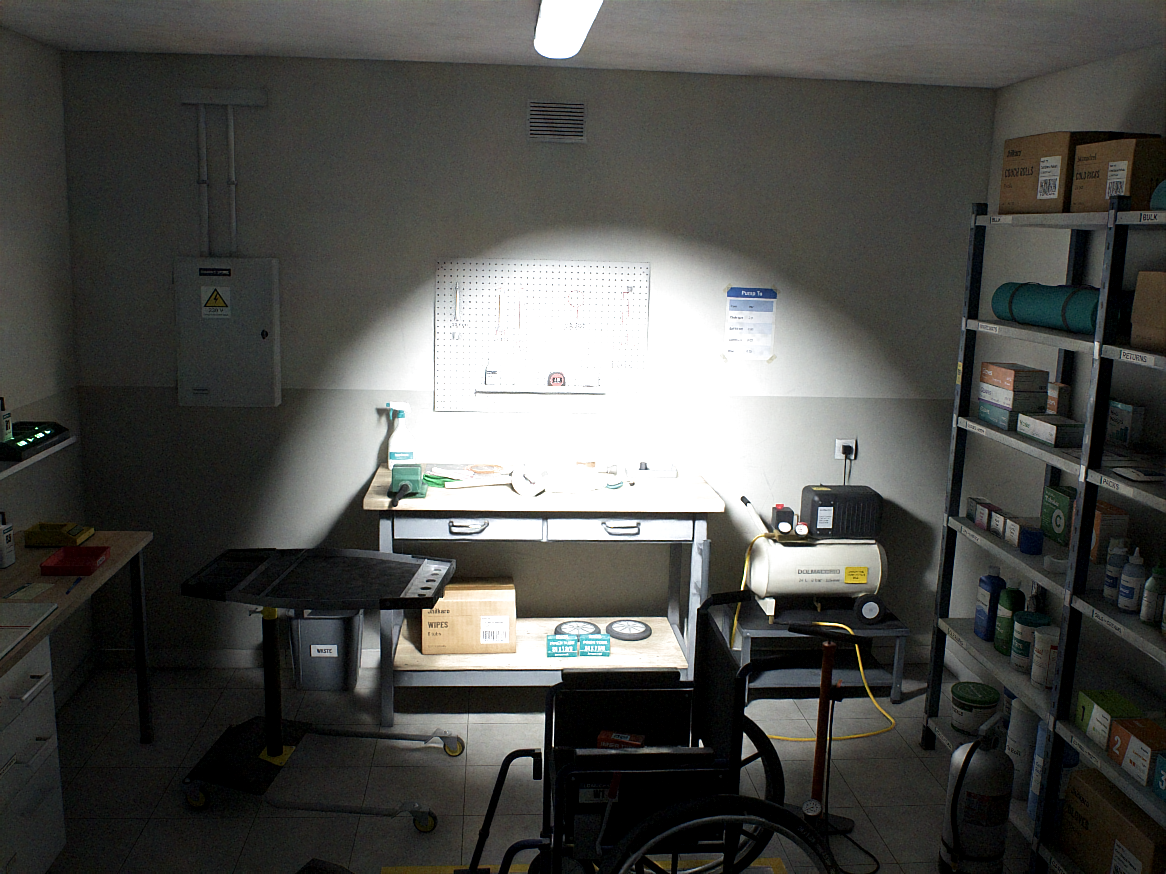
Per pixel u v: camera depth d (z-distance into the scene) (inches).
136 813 131.77
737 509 179.59
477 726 158.90
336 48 151.73
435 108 163.24
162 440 169.28
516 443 174.24
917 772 148.36
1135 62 132.18
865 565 168.94
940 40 131.89
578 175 166.98
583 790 94.89
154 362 166.87
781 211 170.73
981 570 173.84
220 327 162.16
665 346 173.29
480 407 171.75
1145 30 120.12
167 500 171.16
